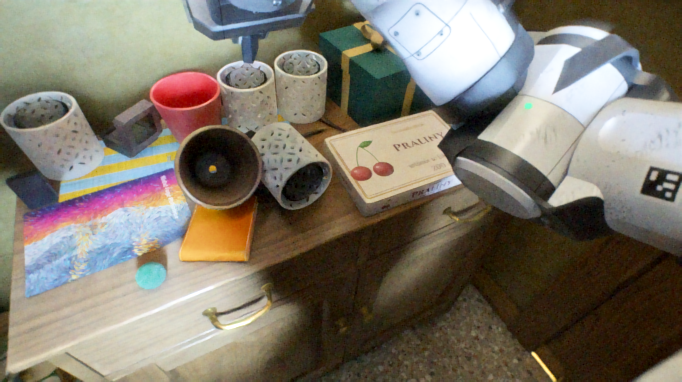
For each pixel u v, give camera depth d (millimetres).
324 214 561
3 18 498
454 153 277
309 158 505
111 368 526
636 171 213
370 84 615
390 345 1281
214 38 353
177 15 595
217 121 617
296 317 736
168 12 586
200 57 660
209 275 483
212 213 529
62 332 425
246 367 793
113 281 470
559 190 248
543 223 285
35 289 456
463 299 1412
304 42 737
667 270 809
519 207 265
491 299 1381
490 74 241
